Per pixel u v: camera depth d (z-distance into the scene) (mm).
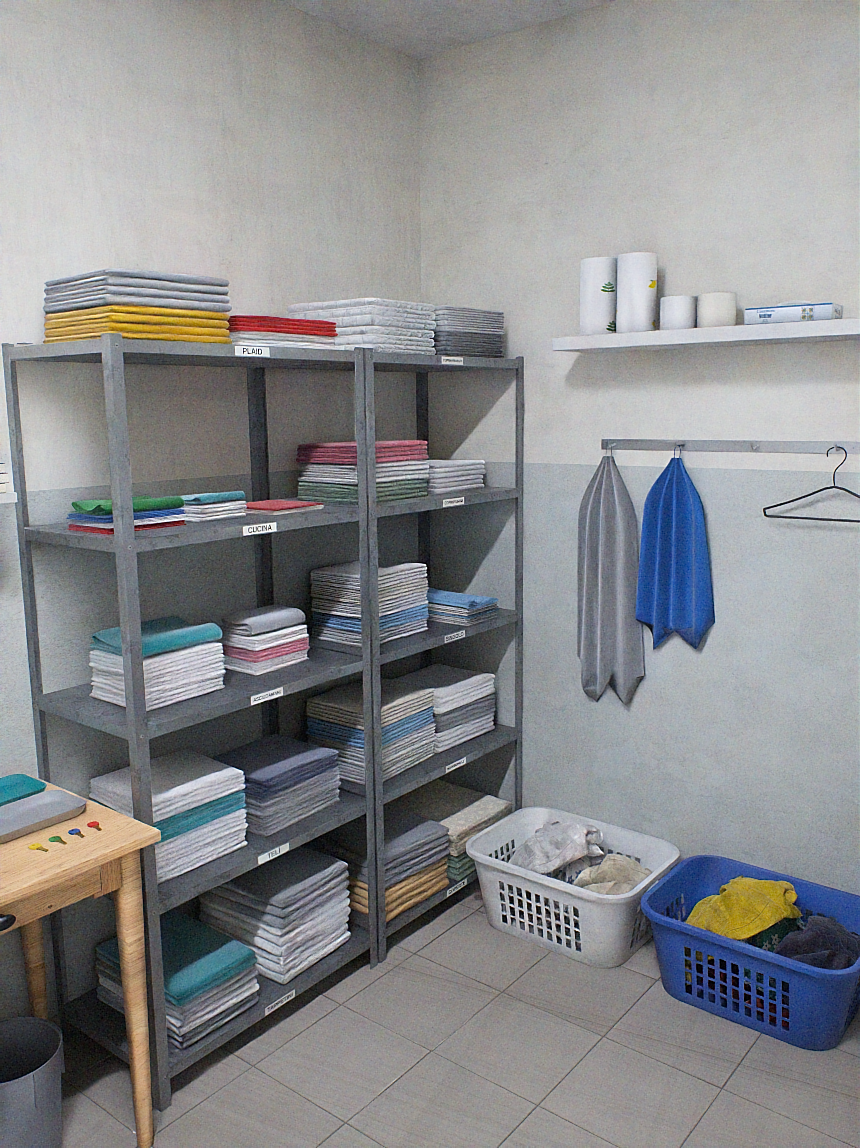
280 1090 2440
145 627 2521
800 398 2750
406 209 3429
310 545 3217
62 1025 2630
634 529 3089
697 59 2798
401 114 3362
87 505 2321
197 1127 2319
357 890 3088
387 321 2783
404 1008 2767
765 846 3005
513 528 3428
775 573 2865
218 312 2344
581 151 3064
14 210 2330
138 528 2314
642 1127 2299
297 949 2754
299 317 2918
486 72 3239
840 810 2843
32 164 2354
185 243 2720
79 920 2661
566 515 3285
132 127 2556
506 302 3315
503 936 3135
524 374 3311
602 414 3147
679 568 3002
